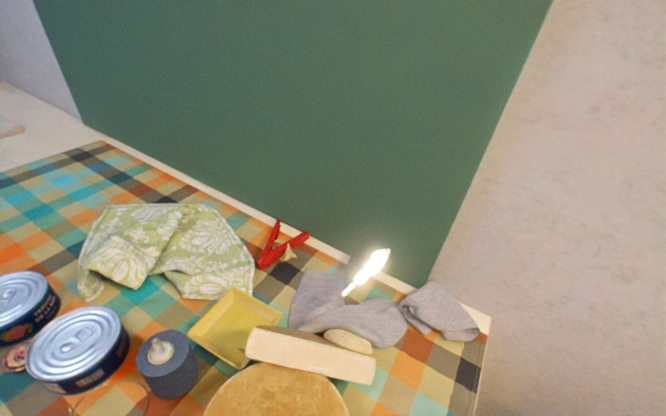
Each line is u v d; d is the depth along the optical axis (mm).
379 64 331
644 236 299
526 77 285
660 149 261
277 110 438
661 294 316
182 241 494
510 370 481
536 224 348
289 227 561
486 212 373
